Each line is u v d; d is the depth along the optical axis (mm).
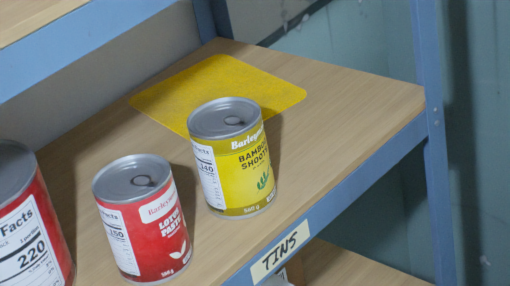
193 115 1059
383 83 1265
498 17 1674
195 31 1485
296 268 1435
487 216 1948
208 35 1477
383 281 1463
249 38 1584
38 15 736
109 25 789
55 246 974
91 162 1229
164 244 970
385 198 2044
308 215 1075
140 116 1311
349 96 1252
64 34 756
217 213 1070
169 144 1232
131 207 937
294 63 1361
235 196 1045
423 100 1209
